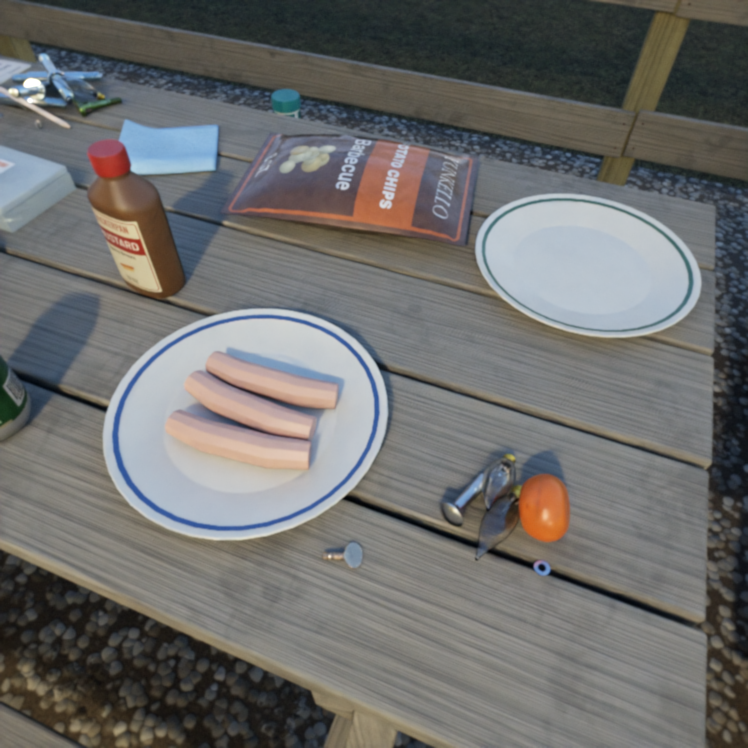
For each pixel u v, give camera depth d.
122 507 0.484
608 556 0.461
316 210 0.683
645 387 0.573
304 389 0.529
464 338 0.612
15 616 1.140
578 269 0.680
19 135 0.871
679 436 0.536
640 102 1.621
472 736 0.382
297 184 0.693
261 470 0.503
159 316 0.628
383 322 0.626
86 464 0.510
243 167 0.821
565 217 0.739
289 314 0.606
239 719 1.032
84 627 1.128
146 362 0.562
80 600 1.161
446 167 0.737
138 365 0.558
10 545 0.463
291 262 0.689
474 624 0.427
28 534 0.468
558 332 0.620
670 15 1.452
